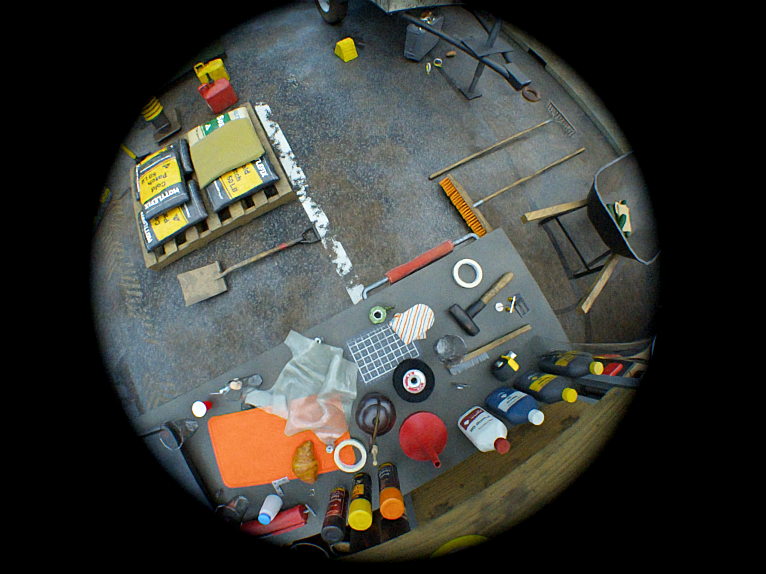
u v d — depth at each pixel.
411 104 2.111
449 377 0.839
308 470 0.719
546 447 0.605
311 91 2.125
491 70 2.248
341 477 0.764
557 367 0.745
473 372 0.843
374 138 2.024
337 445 0.780
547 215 1.395
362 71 2.189
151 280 1.740
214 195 1.667
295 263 1.791
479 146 2.035
